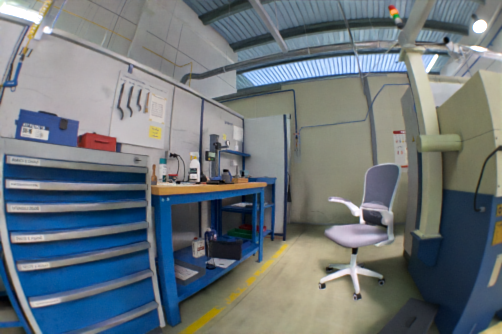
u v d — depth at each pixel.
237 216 3.029
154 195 0.988
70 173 0.549
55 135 0.561
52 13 2.046
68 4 2.321
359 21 5.952
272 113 4.368
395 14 1.012
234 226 2.938
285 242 2.758
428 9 0.577
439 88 1.251
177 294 1.037
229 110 2.910
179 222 1.964
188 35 6.231
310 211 3.813
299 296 1.310
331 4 5.563
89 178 0.622
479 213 0.422
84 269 0.536
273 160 3.028
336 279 1.502
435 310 0.485
